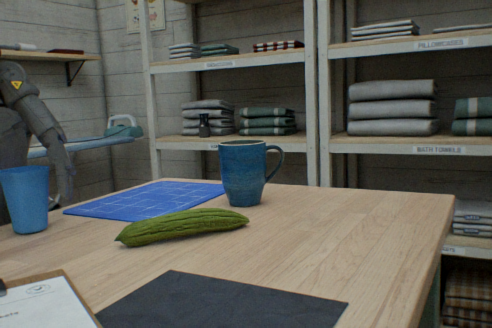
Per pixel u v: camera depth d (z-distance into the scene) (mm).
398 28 1798
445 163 2100
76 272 542
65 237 684
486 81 1967
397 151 1758
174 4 2680
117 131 2754
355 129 1925
